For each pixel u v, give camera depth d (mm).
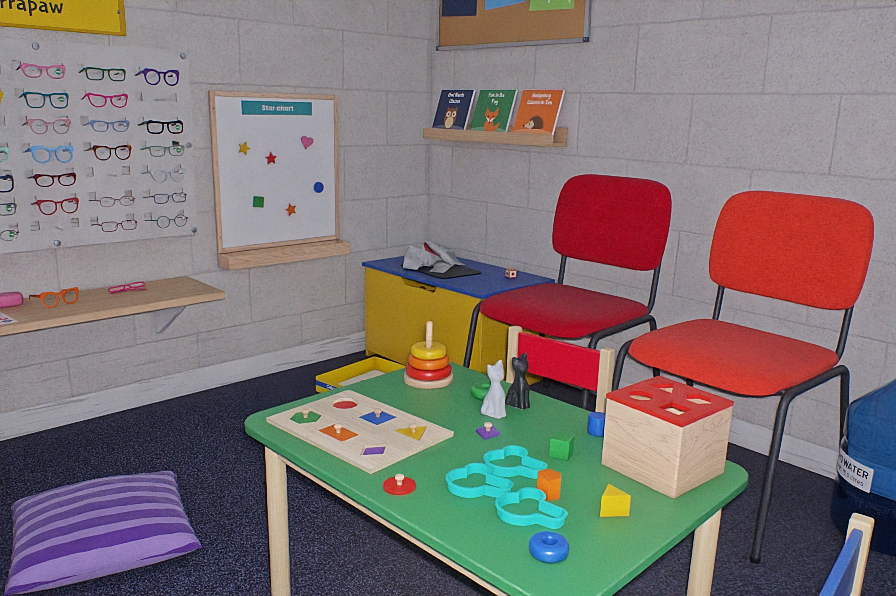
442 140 3250
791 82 2136
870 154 2014
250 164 2724
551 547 998
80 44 2159
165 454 2269
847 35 2009
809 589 1693
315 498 2036
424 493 1174
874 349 2083
